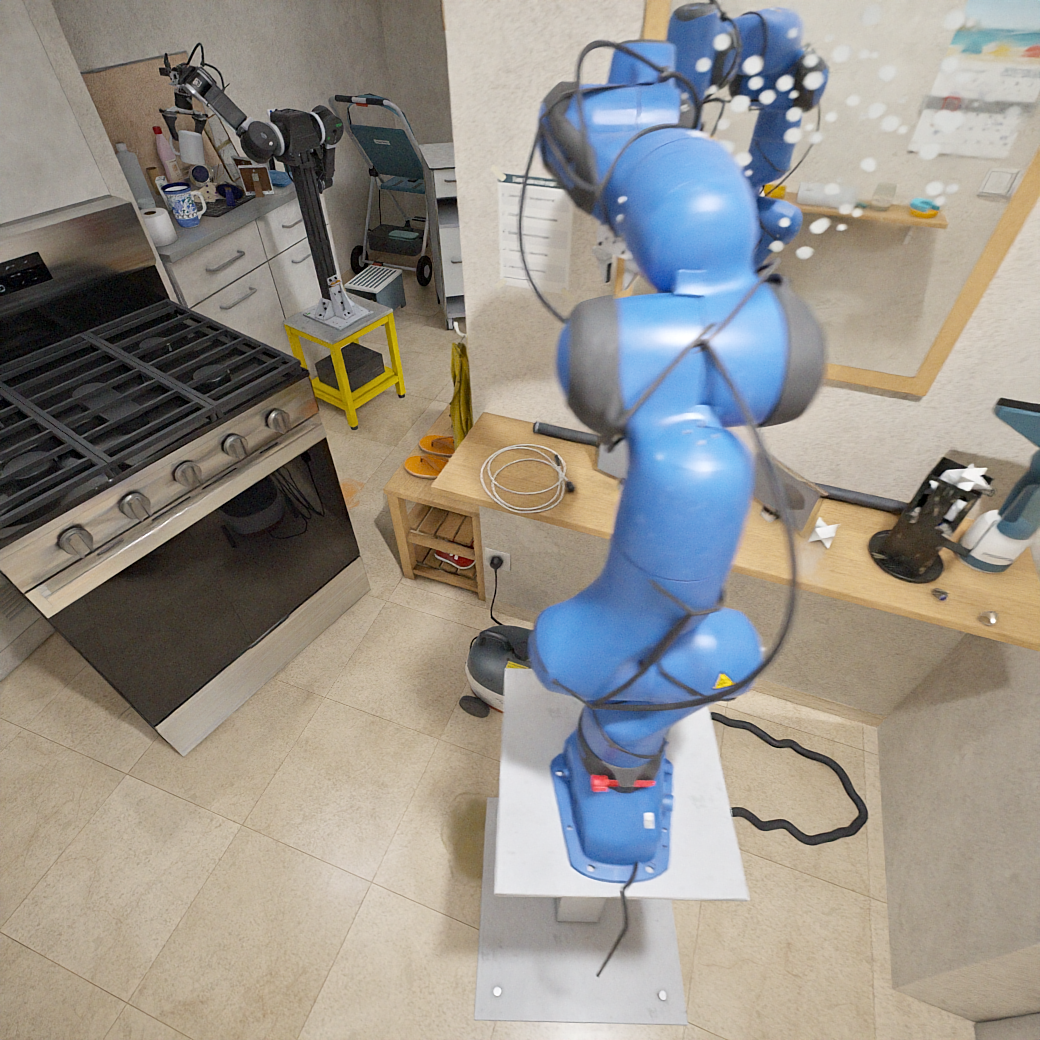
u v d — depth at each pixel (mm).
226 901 1490
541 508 1254
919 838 1422
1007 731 1203
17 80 1555
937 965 1231
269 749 1761
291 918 1465
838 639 1617
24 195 1634
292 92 3144
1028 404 933
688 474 440
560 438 1422
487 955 1404
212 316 2333
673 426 463
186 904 1485
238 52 2780
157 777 1702
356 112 3659
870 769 1727
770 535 1202
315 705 1859
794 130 892
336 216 3722
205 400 1364
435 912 1475
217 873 1533
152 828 1608
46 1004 1348
